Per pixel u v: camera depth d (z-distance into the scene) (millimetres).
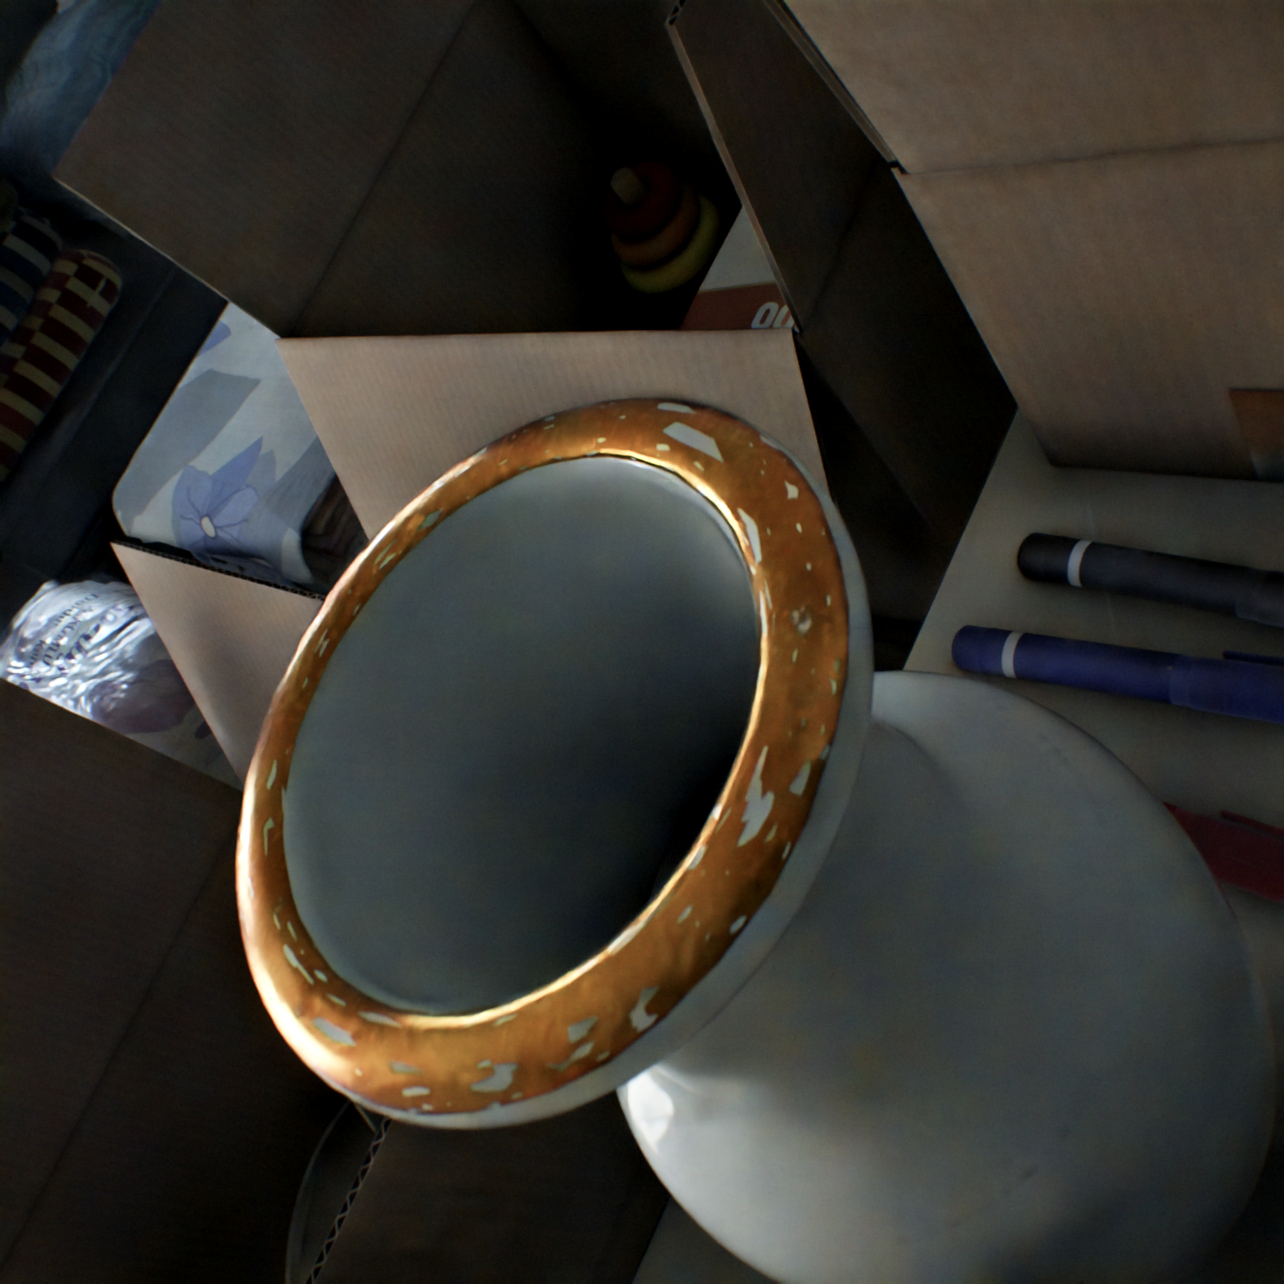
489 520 189
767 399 512
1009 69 315
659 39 799
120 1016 758
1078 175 345
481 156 822
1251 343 378
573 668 208
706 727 232
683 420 166
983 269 400
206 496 1020
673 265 856
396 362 665
